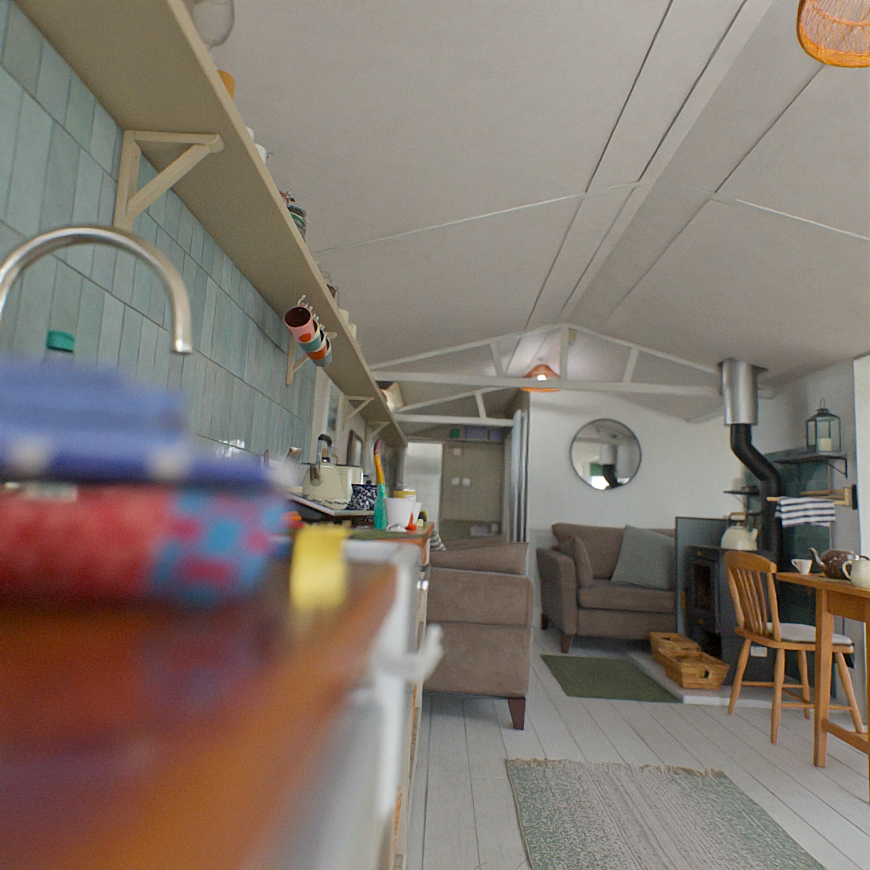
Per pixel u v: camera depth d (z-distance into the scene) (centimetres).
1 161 83.6
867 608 229.0
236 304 175.9
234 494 27.4
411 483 1008.1
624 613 433.4
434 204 220.2
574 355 482.6
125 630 19.1
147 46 92.2
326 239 227.5
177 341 75.4
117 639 17.8
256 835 11.3
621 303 359.3
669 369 442.7
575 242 282.6
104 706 12.1
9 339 86.6
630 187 240.9
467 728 271.1
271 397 214.9
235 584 23.1
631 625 432.2
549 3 141.7
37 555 21.2
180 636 18.6
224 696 13.1
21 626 19.0
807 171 211.0
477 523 775.4
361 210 212.7
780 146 202.7
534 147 198.8
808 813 208.3
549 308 380.2
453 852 172.2
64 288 98.1
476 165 201.3
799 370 370.9
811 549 252.2
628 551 478.8
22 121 87.4
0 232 84.0
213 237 157.0
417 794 205.9
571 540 445.5
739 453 387.3
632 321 381.6
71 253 99.5
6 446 23.6
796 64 173.2
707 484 547.2
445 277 290.8
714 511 544.0
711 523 435.5
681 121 202.0
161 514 22.8
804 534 363.2
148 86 101.1
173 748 10.2
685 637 403.4
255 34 131.6
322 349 214.1
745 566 294.3
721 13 158.3
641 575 466.2
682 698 329.2
